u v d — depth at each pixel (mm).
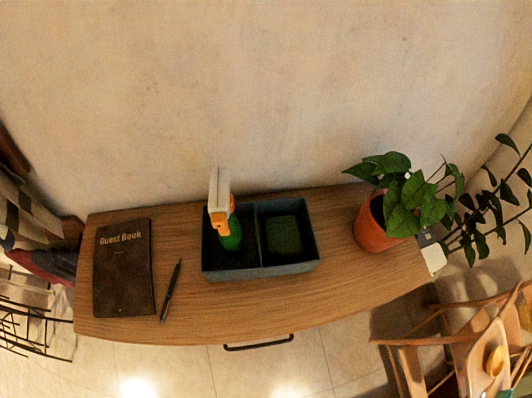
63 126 219
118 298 298
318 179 491
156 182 388
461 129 424
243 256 392
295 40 226
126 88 222
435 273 886
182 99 264
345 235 436
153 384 667
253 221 439
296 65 257
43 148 227
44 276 490
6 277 657
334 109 332
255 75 260
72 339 669
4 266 612
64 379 455
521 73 231
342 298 355
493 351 231
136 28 162
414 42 229
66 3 84
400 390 598
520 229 451
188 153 349
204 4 166
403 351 621
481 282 654
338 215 466
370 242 377
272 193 490
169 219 428
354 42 234
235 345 876
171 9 159
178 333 295
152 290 333
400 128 393
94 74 185
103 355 686
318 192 501
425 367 748
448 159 542
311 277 379
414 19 195
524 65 203
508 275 488
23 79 117
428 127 402
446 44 223
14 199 195
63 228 405
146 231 389
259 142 364
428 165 545
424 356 796
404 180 274
